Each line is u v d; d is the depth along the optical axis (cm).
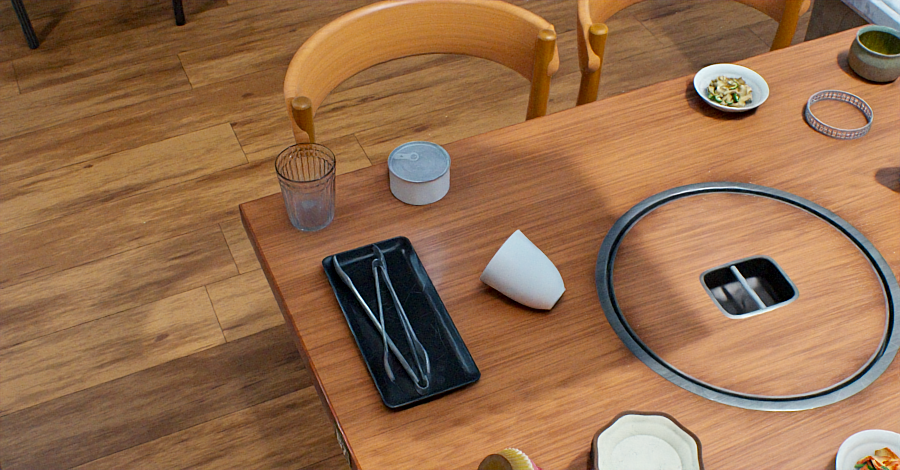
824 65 173.0
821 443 121.7
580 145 158.6
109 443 210.1
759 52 302.2
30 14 317.4
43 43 306.5
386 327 133.3
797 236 145.4
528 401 126.1
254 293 238.0
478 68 296.5
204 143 274.3
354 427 123.5
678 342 132.4
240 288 239.1
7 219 255.0
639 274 140.4
